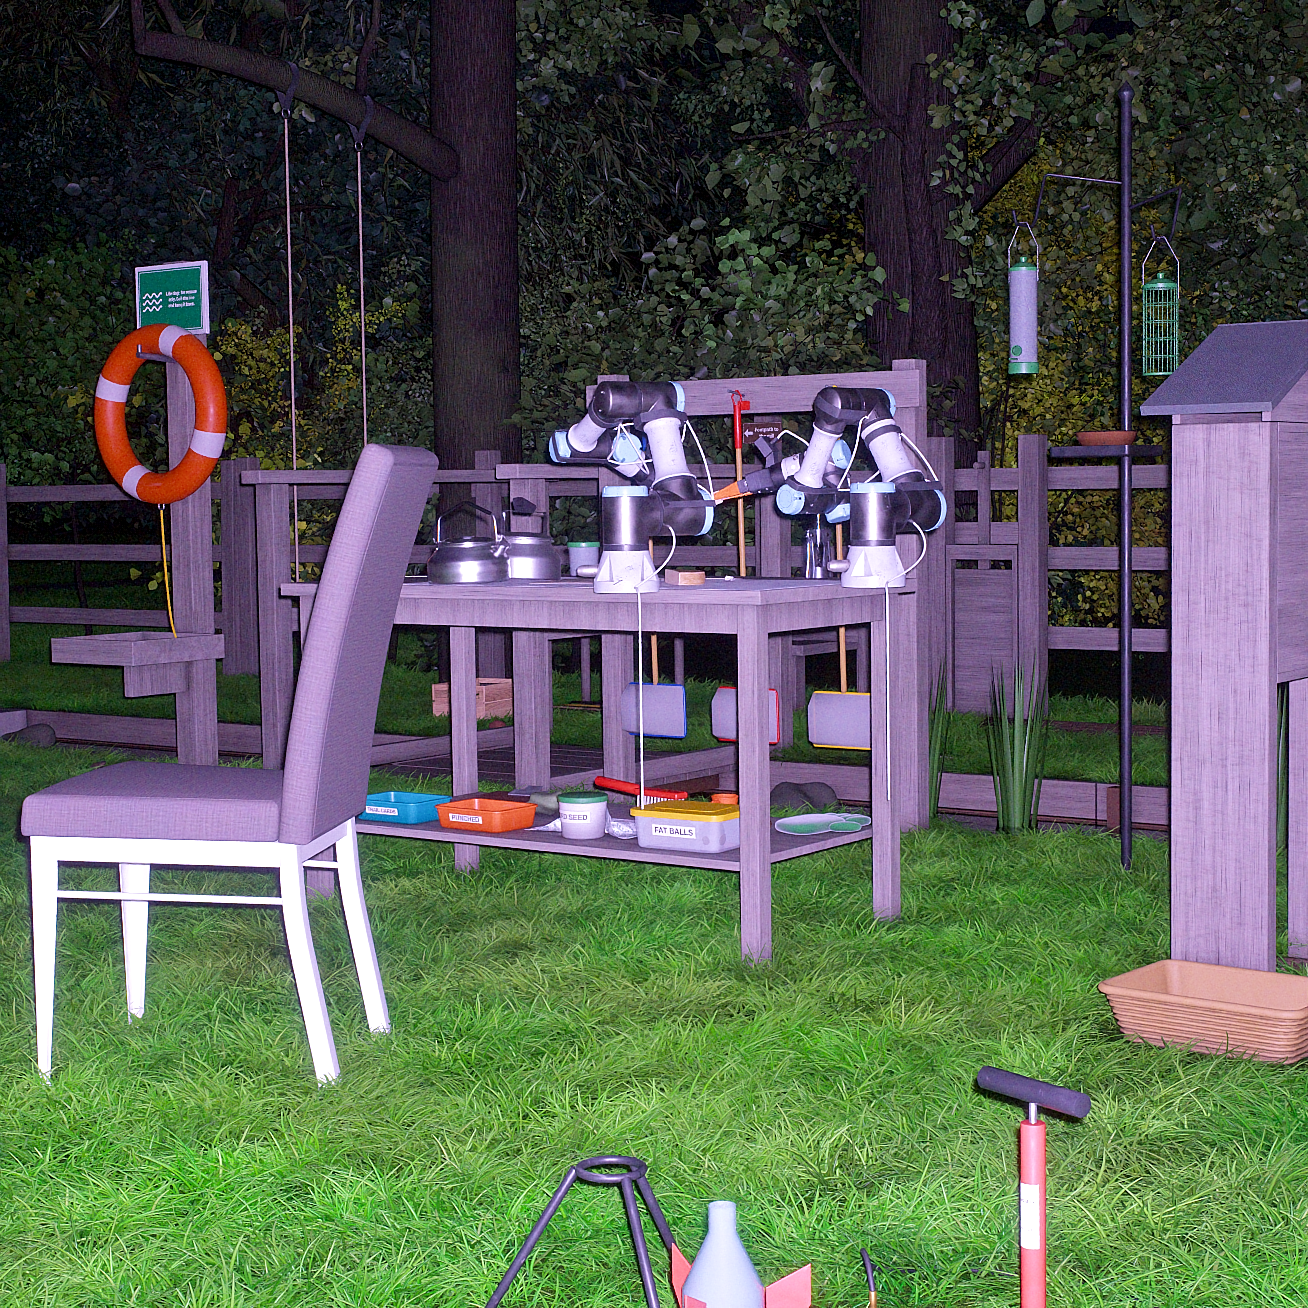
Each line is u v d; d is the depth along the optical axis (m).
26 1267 2.810
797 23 12.102
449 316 10.869
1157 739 8.170
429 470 3.837
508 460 10.944
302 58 12.795
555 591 4.690
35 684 11.253
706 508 4.454
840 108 12.207
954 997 4.110
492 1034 3.845
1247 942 4.012
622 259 15.259
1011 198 14.658
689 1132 3.235
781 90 15.851
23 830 3.608
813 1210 2.894
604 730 6.789
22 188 17.627
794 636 9.868
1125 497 5.381
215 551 11.950
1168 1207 2.948
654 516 4.405
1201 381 4.050
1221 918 4.038
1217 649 4.010
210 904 5.201
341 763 3.747
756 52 12.462
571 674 10.977
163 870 5.739
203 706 7.744
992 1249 2.791
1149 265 13.780
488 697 9.461
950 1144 3.283
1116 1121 3.328
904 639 6.167
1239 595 3.979
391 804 5.094
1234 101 11.364
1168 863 5.523
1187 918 4.075
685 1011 3.959
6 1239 2.853
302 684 3.586
